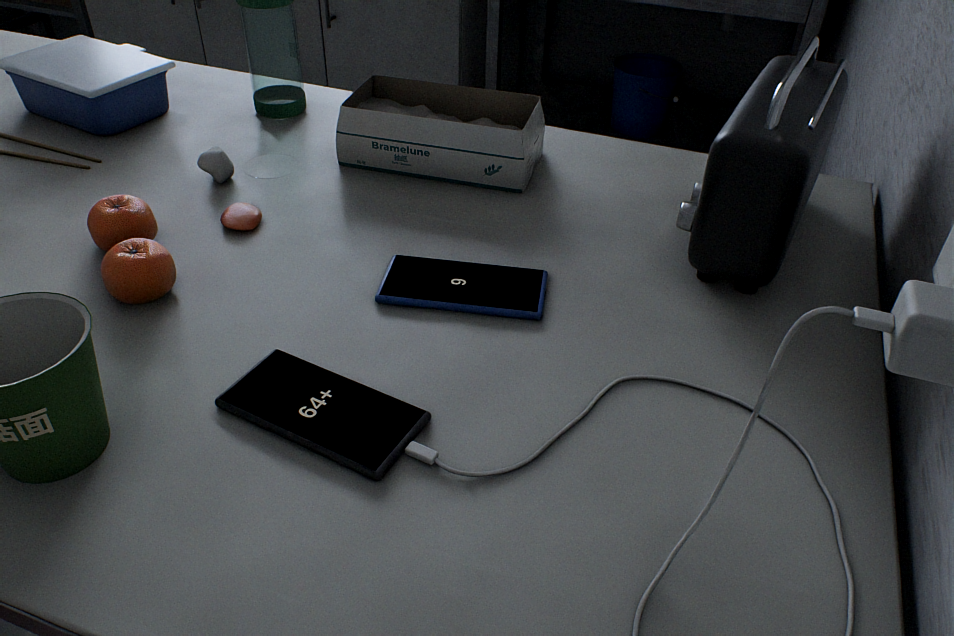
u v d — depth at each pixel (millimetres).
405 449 557
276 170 906
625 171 927
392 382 622
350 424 571
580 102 2477
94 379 526
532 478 547
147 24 2421
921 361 379
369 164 905
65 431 512
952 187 629
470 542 503
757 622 463
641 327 687
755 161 645
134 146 946
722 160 658
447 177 887
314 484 538
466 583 479
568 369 640
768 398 619
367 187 879
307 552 494
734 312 709
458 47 2099
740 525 519
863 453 574
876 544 510
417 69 2181
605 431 585
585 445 573
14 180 870
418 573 484
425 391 615
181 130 986
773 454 571
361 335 668
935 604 455
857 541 511
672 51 2470
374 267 751
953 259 464
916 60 896
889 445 582
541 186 892
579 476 549
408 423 573
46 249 761
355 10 2143
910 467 560
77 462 535
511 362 645
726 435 585
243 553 492
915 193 746
